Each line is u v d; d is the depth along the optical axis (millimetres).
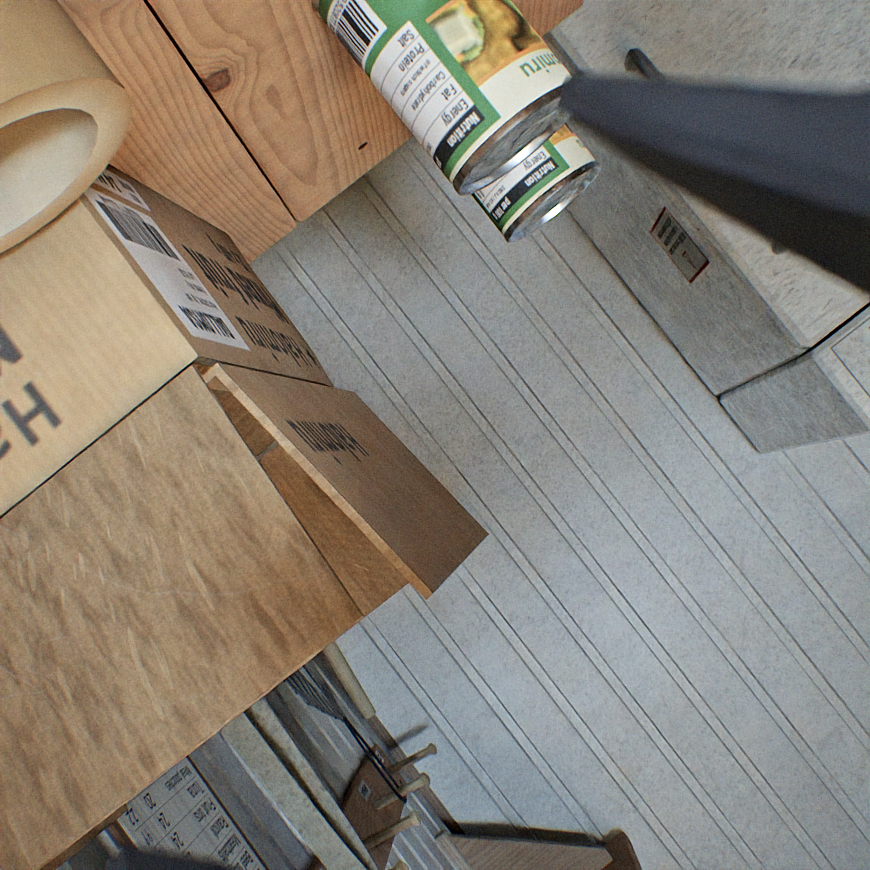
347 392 778
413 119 598
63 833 475
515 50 579
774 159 82
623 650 2104
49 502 503
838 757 2082
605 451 2123
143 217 596
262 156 746
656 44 1489
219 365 503
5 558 503
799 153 81
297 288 2159
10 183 483
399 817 1757
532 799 2097
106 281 507
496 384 2137
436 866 1844
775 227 97
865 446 2107
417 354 2145
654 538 2113
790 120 82
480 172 620
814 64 1481
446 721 2116
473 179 623
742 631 2099
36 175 482
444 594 2121
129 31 521
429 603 2121
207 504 486
